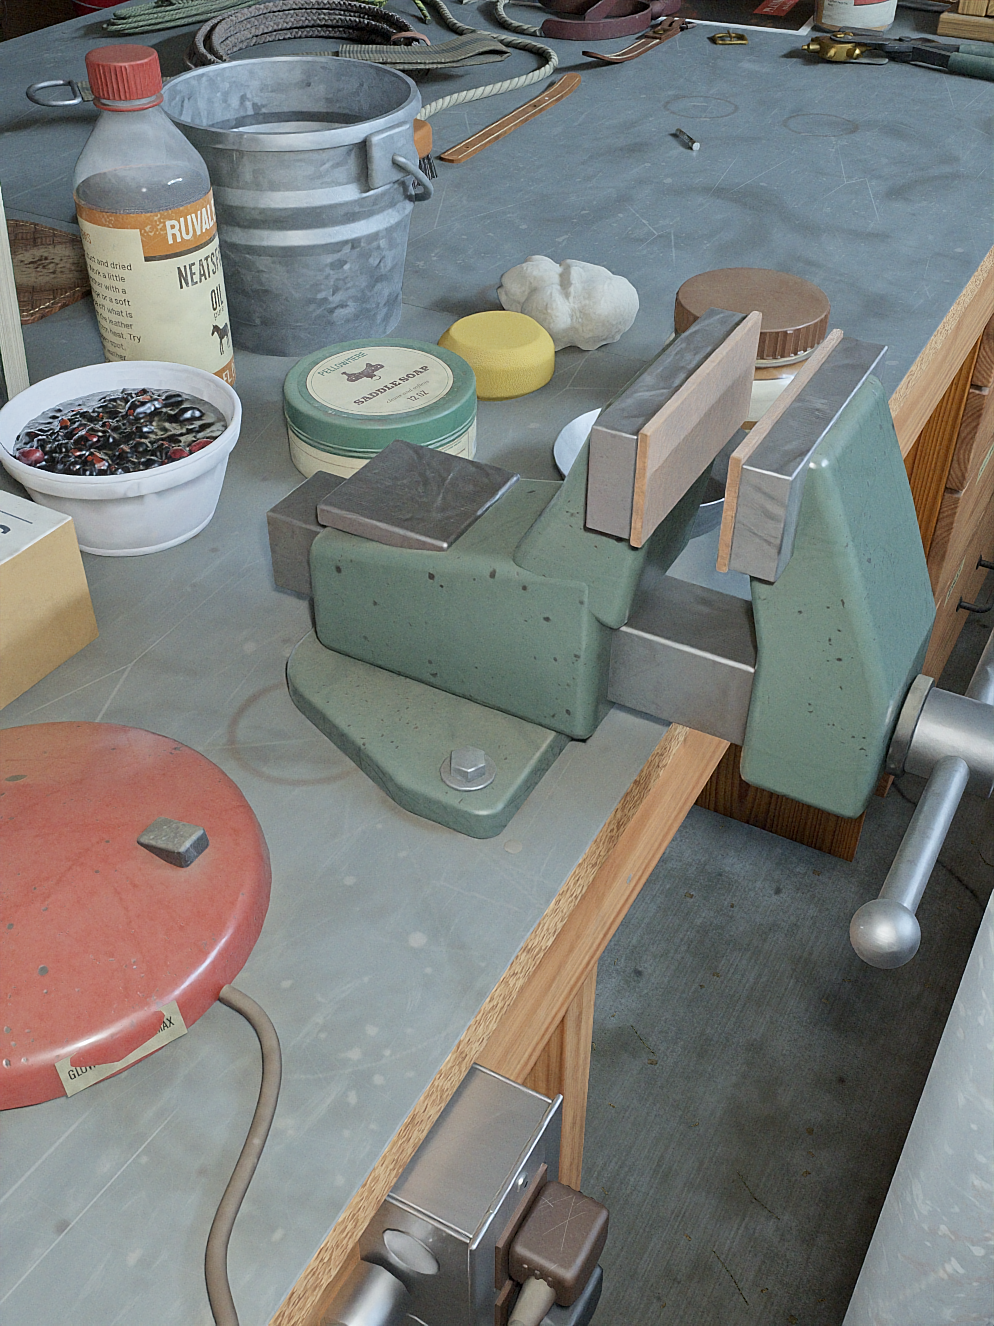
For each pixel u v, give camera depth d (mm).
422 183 781
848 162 1095
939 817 444
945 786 455
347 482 542
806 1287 1338
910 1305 210
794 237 971
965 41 1377
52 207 1011
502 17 1410
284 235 764
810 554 427
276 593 632
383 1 1454
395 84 816
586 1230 442
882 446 447
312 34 1371
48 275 903
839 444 420
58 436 652
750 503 408
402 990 456
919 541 473
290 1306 380
